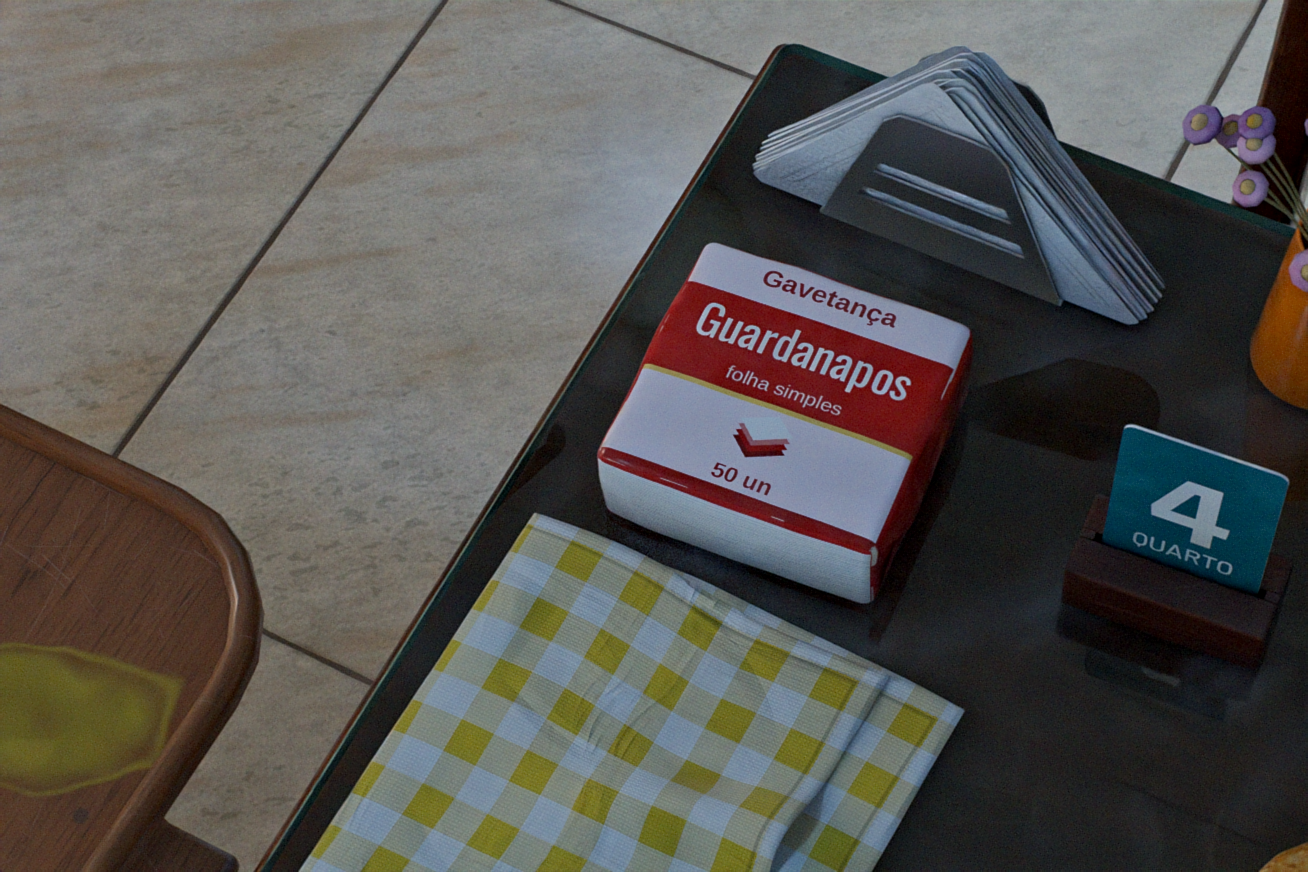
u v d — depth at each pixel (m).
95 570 1.140
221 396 2.108
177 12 2.306
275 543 2.039
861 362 1.100
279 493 2.061
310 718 1.964
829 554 1.069
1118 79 2.216
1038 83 2.218
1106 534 1.073
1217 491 1.023
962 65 1.097
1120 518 1.062
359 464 2.070
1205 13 2.245
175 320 2.146
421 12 2.291
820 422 1.087
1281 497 1.010
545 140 2.216
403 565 2.023
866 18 2.262
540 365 2.106
